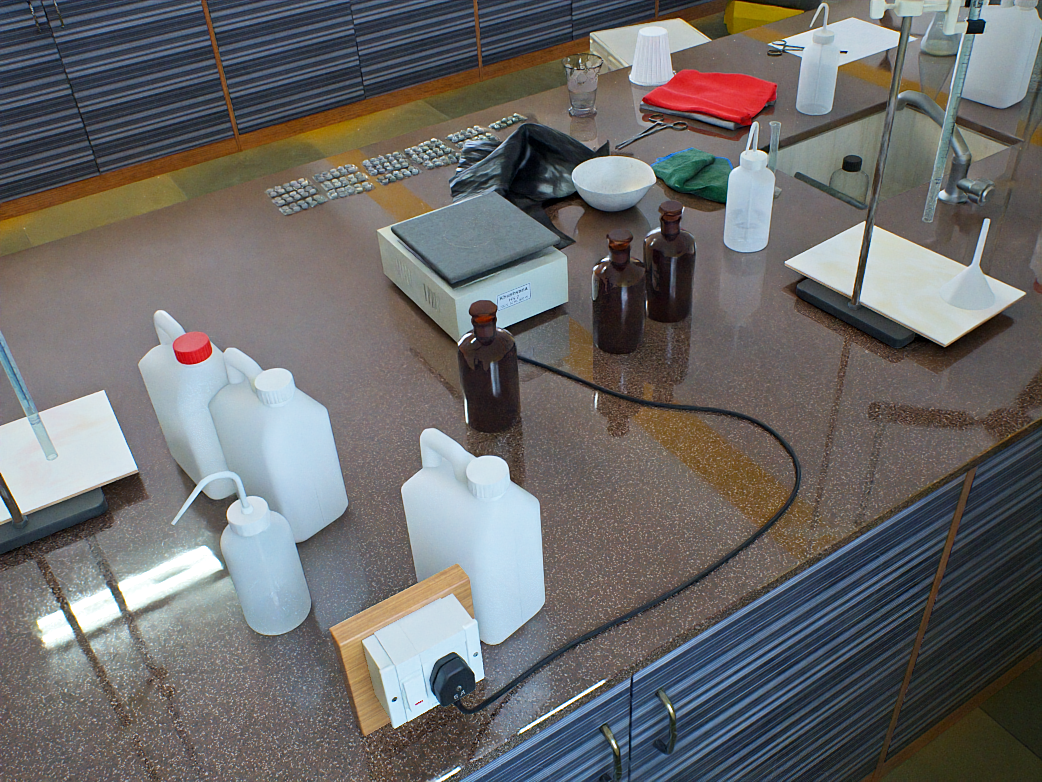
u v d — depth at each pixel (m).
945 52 2.356
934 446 1.297
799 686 1.425
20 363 1.554
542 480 1.286
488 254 1.495
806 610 1.305
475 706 0.998
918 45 2.400
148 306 1.665
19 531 1.233
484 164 1.905
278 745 1.005
